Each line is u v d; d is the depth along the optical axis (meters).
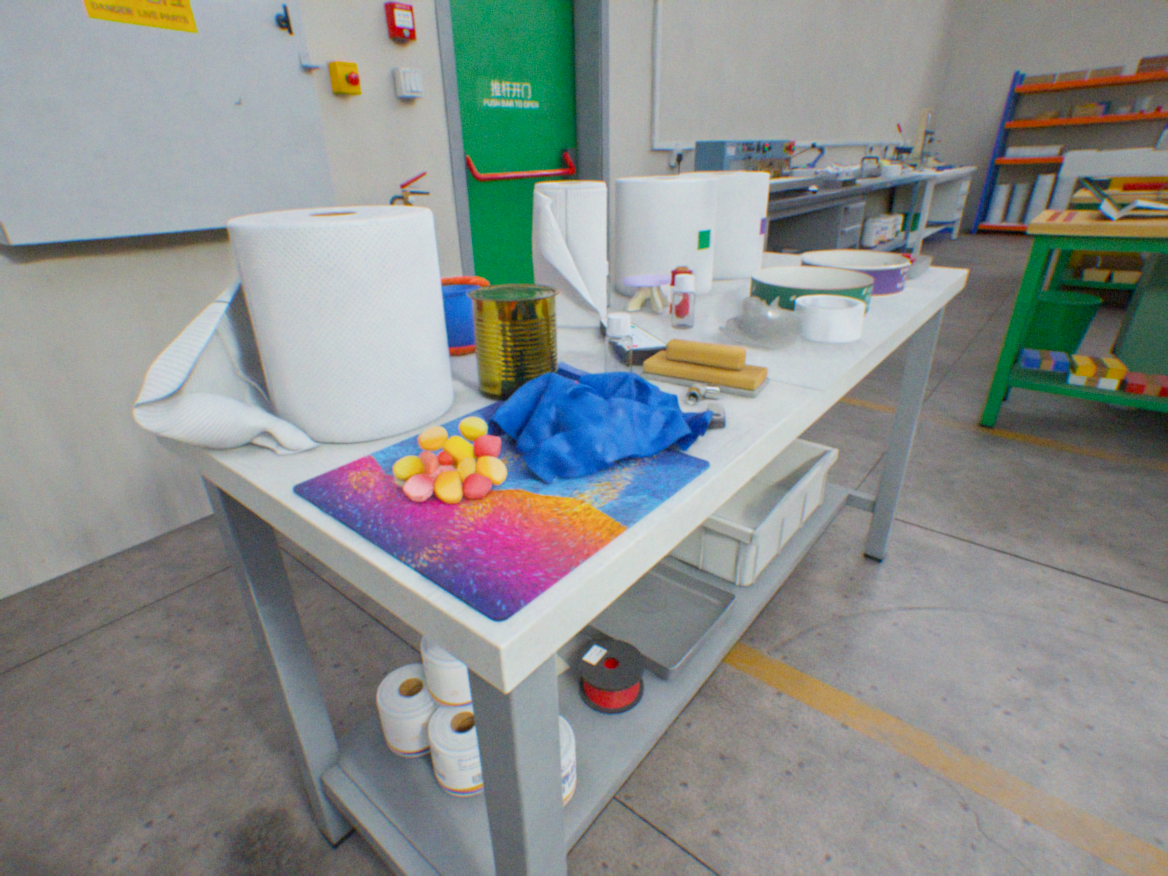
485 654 0.377
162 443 0.718
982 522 1.869
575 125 3.084
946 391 2.862
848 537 1.818
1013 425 2.500
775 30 4.095
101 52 1.390
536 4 2.703
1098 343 3.463
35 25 1.306
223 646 1.470
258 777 1.155
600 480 0.537
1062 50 7.032
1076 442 2.345
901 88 6.493
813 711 1.259
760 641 1.444
